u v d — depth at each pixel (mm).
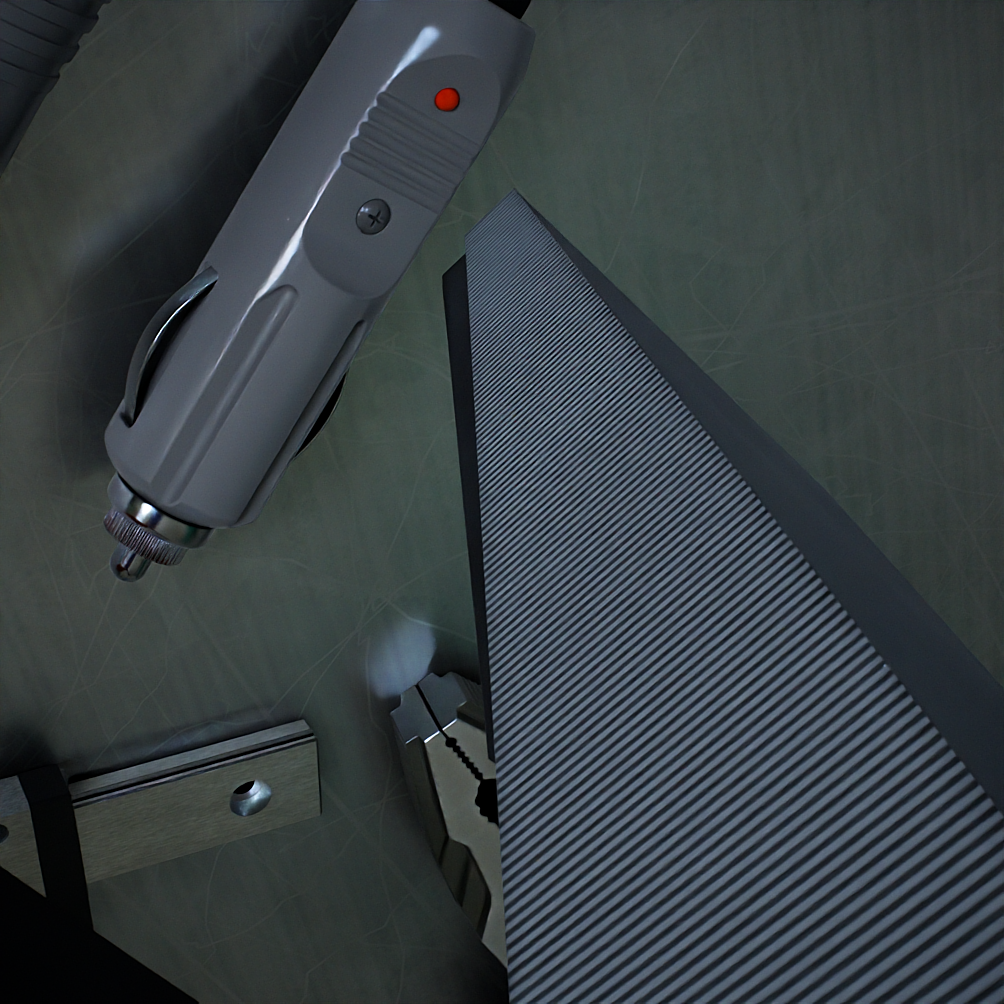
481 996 308
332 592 252
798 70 243
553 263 62
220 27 206
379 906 287
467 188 230
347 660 259
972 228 270
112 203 211
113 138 207
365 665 261
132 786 250
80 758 248
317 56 213
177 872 265
